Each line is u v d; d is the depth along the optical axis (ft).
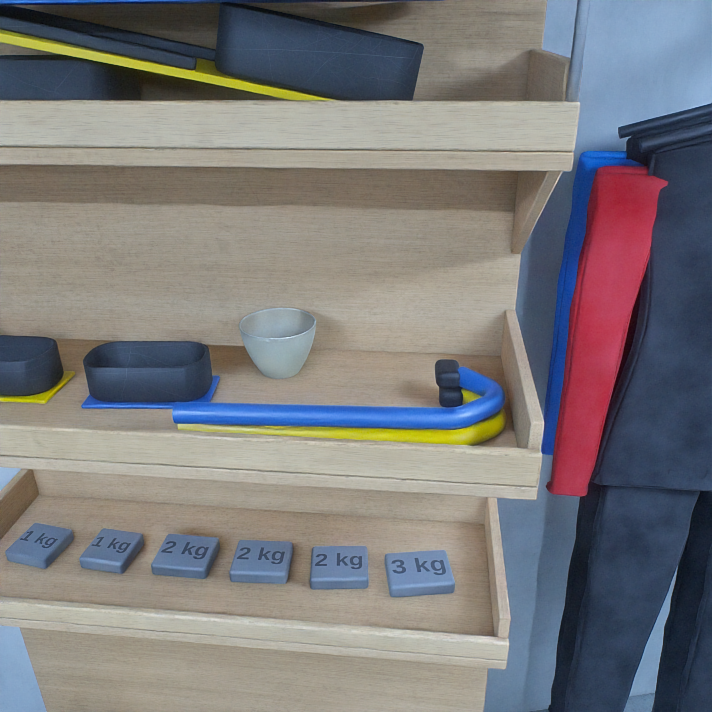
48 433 2.344
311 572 3.144
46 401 2.742
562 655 4.939
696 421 3.513
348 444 2.231
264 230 2.956
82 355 3.140
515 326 2.826
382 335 3.120
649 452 3.633
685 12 3.639
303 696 3.720
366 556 3.235
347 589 3.139
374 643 2.818
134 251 3.069
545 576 5.403
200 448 2.301
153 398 2.681
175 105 1.928
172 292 3.140
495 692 5.956
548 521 5.142
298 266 3.014
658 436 3.591
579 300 3.294
